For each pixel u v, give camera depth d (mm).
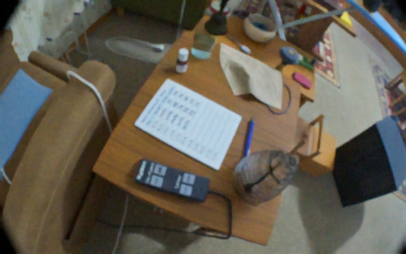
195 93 523
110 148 427
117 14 1452
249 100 558
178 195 404
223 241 936
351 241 1041
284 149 518
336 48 1966
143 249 840
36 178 315
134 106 481
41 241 335
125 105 1130
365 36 2611
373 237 1078
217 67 584
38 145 342
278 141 524
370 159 891
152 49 1342
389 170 755
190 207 414
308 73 734
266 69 623
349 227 1085
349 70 1840
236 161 478
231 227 405
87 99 422
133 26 1413
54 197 389
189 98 514
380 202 1227
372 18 555
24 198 284
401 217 1216
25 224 266
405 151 839
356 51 2143
